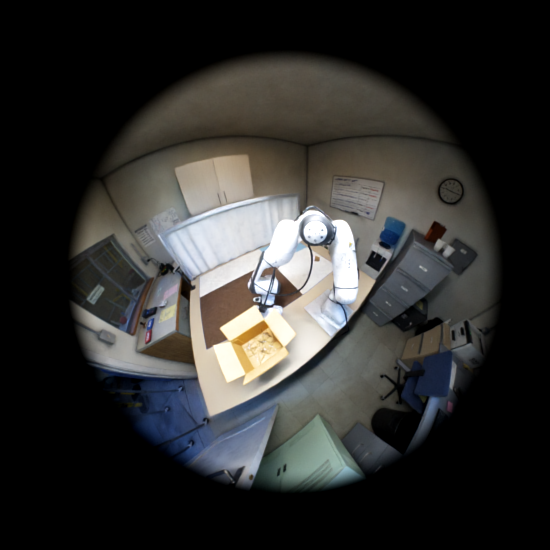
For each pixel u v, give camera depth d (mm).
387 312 1074
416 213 729
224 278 1008
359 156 907
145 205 607
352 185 1254
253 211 1086
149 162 384
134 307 506
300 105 375
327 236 287
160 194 682
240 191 1139
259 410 650
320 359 1071
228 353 388
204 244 950
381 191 968
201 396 654
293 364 487
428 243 578
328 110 397
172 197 808
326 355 1098
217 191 972
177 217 984
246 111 398
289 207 1305
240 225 1094
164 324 542
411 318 929
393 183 789
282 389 839
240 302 804
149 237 814
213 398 311
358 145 809
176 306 680
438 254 439
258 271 471
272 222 1313
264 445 184
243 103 298
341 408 604
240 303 798
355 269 387
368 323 1314
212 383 374
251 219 1127
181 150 547
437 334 495
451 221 394
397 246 1127
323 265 1080
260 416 559
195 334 586
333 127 662
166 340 505
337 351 1114
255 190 1474
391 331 1135
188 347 702
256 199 967
